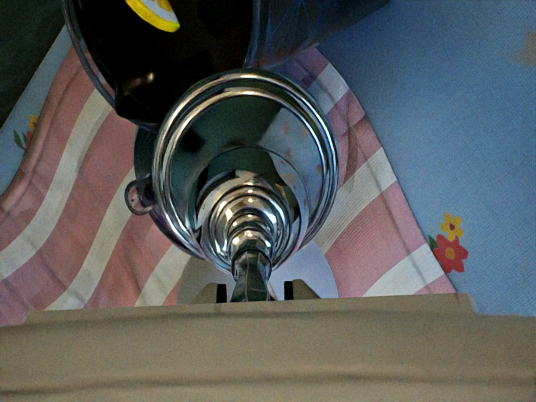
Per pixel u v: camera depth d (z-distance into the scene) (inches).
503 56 18.80
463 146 19.70
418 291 20.99
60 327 2.16
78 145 25.74
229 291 21.12
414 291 21.05
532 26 18.35
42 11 38.98
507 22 18.60
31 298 28.29
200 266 21.69
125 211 25.37
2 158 27.66
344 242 21.77
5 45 39.20
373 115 20.69
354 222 21.50
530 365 1.98
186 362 1.97
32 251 27.77
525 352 2.02
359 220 21.41
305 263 21.72
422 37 19.65
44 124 26.29
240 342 2.04
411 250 20.86
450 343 2.04
